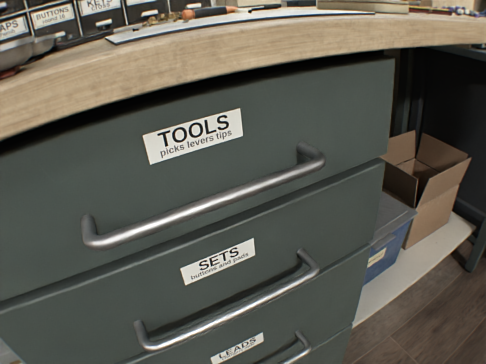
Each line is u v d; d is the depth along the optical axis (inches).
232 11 17.11
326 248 15.55
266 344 17.29
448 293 38.52
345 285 18.43
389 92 12.83
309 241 14.61
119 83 6.82
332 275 17.08
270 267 14.11
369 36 9.51
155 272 11.21
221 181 10.81
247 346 16.41
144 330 11.50
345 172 14.35
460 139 41.48
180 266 11.64
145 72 6.99
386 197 35.23
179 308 12.62
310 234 14.40
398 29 9.96
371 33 9.49
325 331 20.27
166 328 12.82
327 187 13.55
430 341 33.06
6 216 7.77
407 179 33.67
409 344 33.47
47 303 9.59
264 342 17.07
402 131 46.16
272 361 18.76
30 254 8.61
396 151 41.99
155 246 11.34
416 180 32.27
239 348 16.14
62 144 7.82
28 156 7.47
